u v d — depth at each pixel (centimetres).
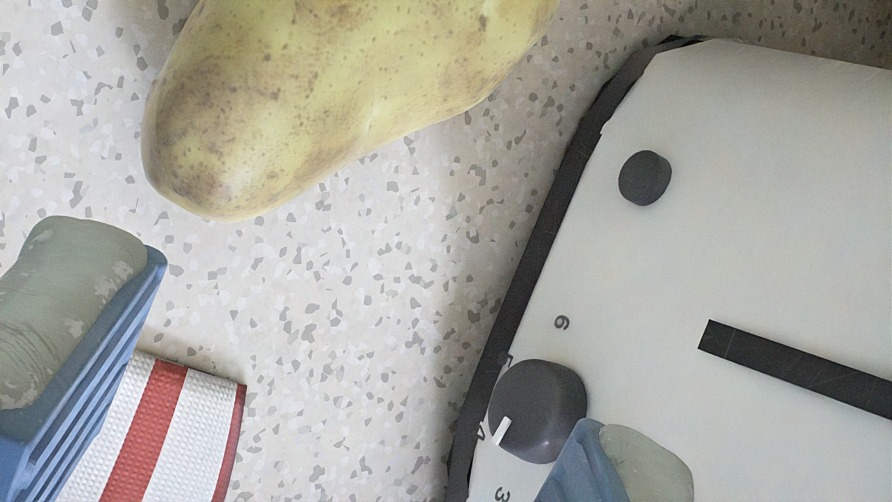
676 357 33.0
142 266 14.5
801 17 43.1
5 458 11.3
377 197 35.4
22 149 29.8
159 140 28.5
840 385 29.6
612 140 36.7
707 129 34.8
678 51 37.6
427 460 38.2
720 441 31.5
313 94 28.4
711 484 31.3
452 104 31.1
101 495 32.3
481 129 36.8
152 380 32.3
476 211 37.3
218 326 33.5
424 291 36.9
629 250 35.0
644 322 34.0
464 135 36.5
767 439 30.7
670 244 34.2
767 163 33.1
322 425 35.9
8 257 30.1
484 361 37.3
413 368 37.2
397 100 29.9
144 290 14.5
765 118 33.8
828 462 29.5
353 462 36.7
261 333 34.2
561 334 35.7
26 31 29.3
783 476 30.2
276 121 28.2
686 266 33.6
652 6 39.4
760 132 33.7
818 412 30.1
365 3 28.4
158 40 31.1
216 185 28.6
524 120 37.6
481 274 37.9
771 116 33.7
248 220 33.4
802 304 31.1
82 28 30.0
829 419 29.8
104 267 14.0
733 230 33.0
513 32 30.7
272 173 28.8
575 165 37.2
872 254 30.3
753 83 35.2
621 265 35.0
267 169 28.7
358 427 36.6
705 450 31.7
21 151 29.8
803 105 33.6
